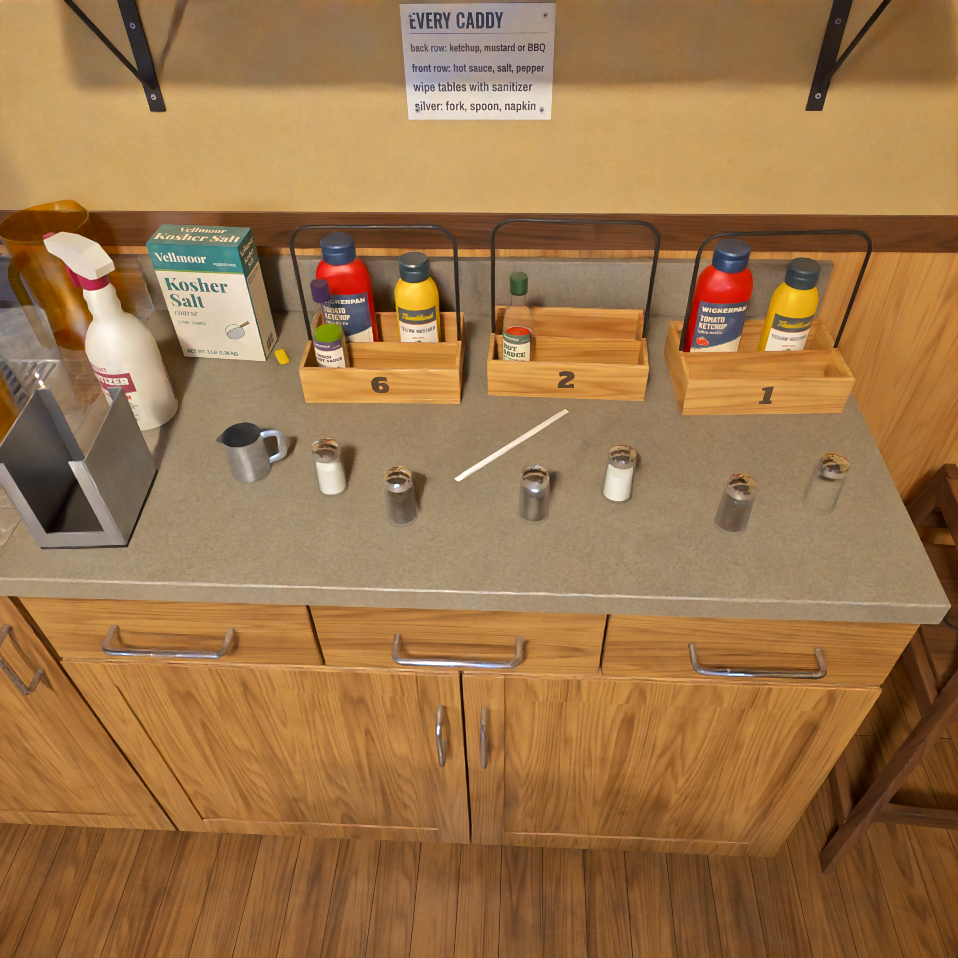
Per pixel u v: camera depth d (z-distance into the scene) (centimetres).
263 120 117.6
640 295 131.7
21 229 131.4
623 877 155.6
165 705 119.8
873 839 160.0
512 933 148.9
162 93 115.6
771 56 108.1
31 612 104.0
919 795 166.2
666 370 123.3
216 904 153.5
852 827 146.4
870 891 153.0
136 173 124.3
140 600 100.9
